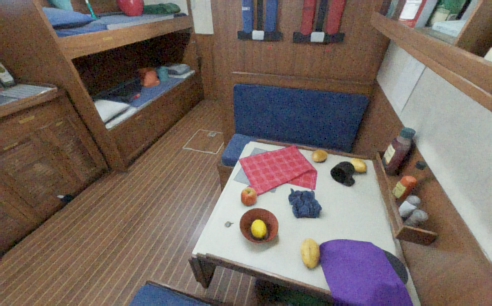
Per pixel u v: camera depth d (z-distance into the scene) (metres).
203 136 2.693
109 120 2.009
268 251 0.761
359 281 0.644
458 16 0.705
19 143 1.463
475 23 0.366
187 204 1.838
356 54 1.333
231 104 1.824
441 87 0.708
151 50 3.234
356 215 0.875
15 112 1.419
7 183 1.444
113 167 2.182
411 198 0.669
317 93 1.466
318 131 1.643
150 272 1.399
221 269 1.404
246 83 1.622
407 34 0.561
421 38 0.486
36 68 1.620
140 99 2.376
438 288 0.583
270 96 1.584
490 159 0.497
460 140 0.589
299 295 1.208
